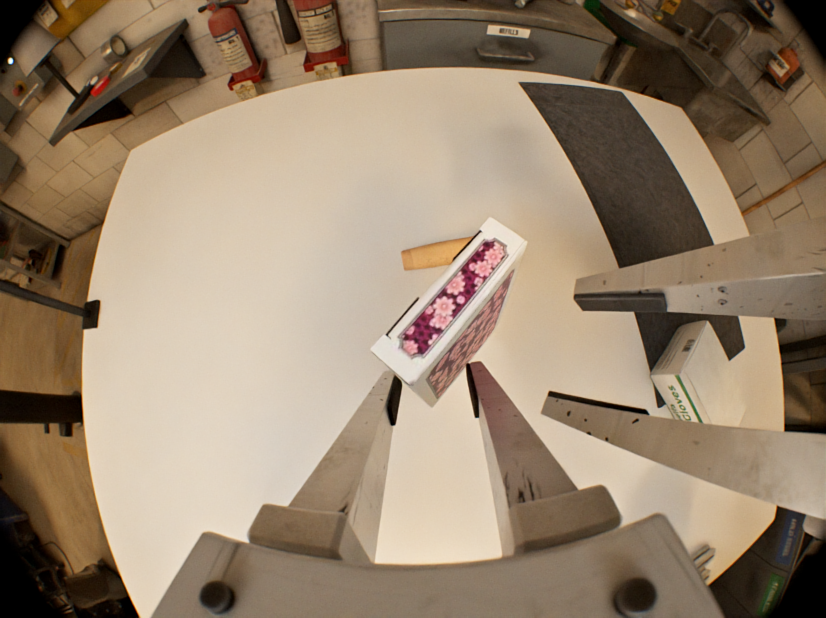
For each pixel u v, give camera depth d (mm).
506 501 56
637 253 405
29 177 632
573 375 362
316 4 555
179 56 594
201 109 920
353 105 485
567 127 473
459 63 592
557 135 466
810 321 501
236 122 486
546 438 342
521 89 506
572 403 74
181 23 493
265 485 323
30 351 1076
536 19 445
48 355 1082
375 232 413
